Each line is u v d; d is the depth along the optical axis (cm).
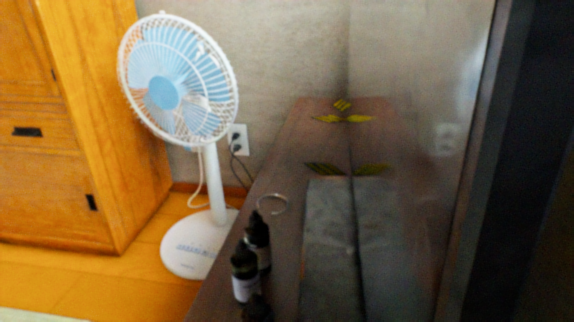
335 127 102.5
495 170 12.2
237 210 145.8
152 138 139.5
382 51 33.5
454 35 14.7
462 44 13.9
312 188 76.1
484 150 12.3
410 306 22.2
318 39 121.2
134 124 128.5
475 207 13.2
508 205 12.8
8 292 118.6
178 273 120.3
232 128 141.6
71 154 109.0
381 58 34.1
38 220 126.0
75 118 103.0
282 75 129.0
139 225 138.7
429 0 18.4
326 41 121.0
